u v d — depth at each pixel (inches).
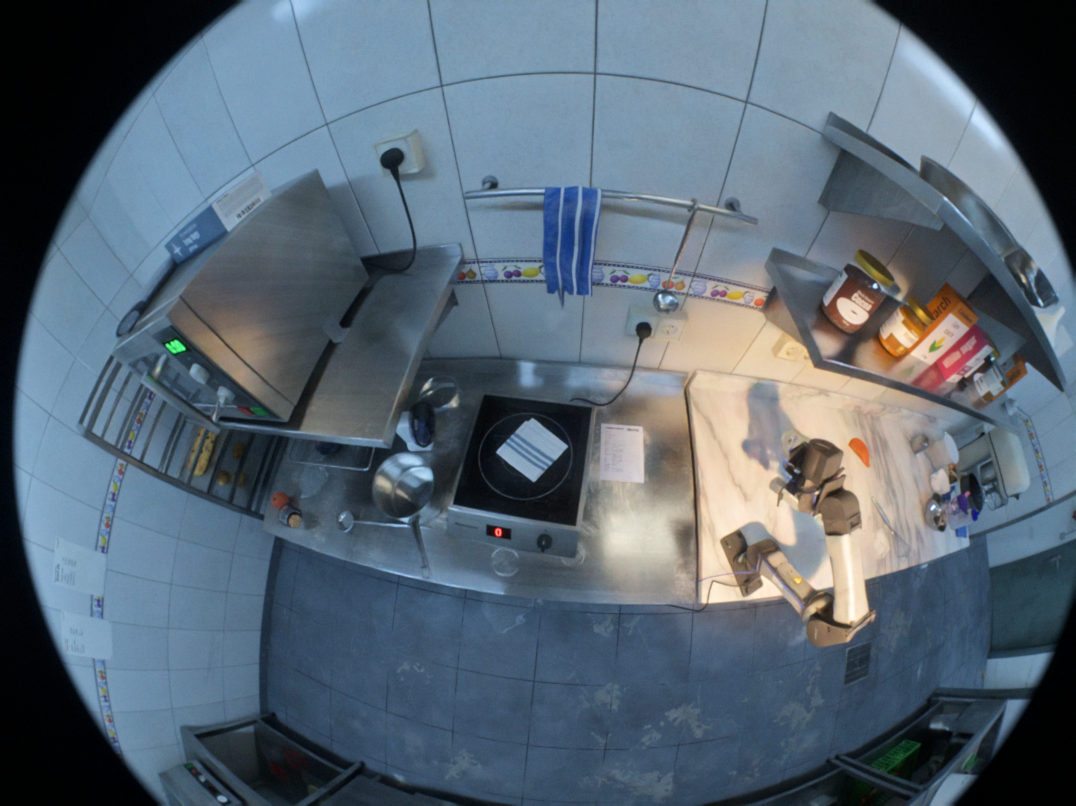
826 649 47.85
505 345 36.97
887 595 50.56
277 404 15.64
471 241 23.85
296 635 51.73
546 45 8.84
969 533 39.31
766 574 23.19
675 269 24.74
